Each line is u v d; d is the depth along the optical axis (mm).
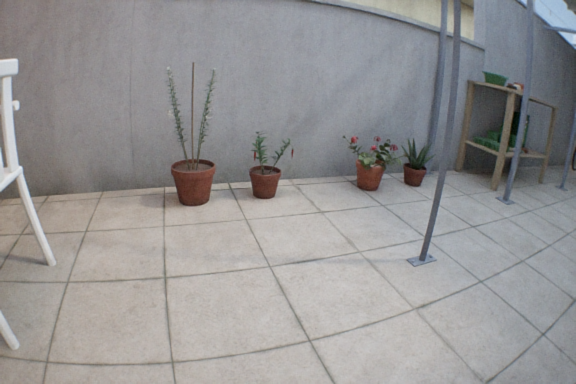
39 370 582
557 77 2885
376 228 1564
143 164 1787
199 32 1613
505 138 2057
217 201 1750
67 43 1359
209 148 1890
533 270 1177
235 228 1487
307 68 1896
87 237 1273
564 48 2782
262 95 1874
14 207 1428
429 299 1052
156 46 1563
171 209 1618
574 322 791
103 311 879
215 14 1599
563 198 2194
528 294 1016
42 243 985
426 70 2174
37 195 1593
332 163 2202
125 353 742
